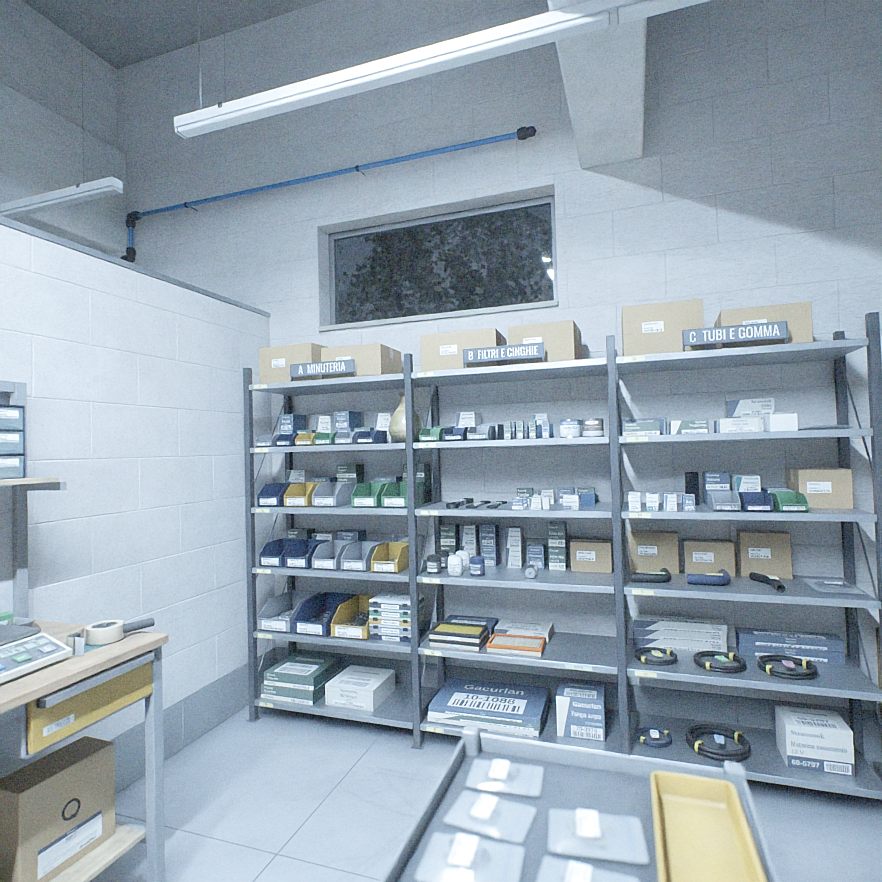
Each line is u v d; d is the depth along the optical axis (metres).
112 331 2.569
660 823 0.878
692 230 2.858
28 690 1.469
